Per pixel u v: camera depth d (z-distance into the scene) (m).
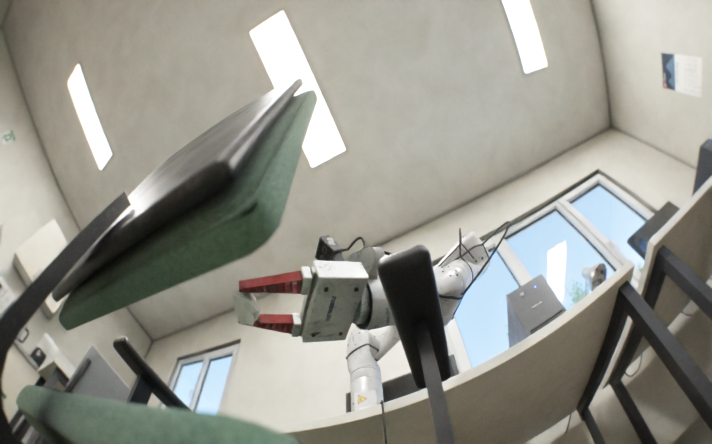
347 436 0.590
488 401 0.561
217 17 1.736
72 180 2.174
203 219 0.170
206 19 1.728
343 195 2.465
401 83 2.076
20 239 1.445
